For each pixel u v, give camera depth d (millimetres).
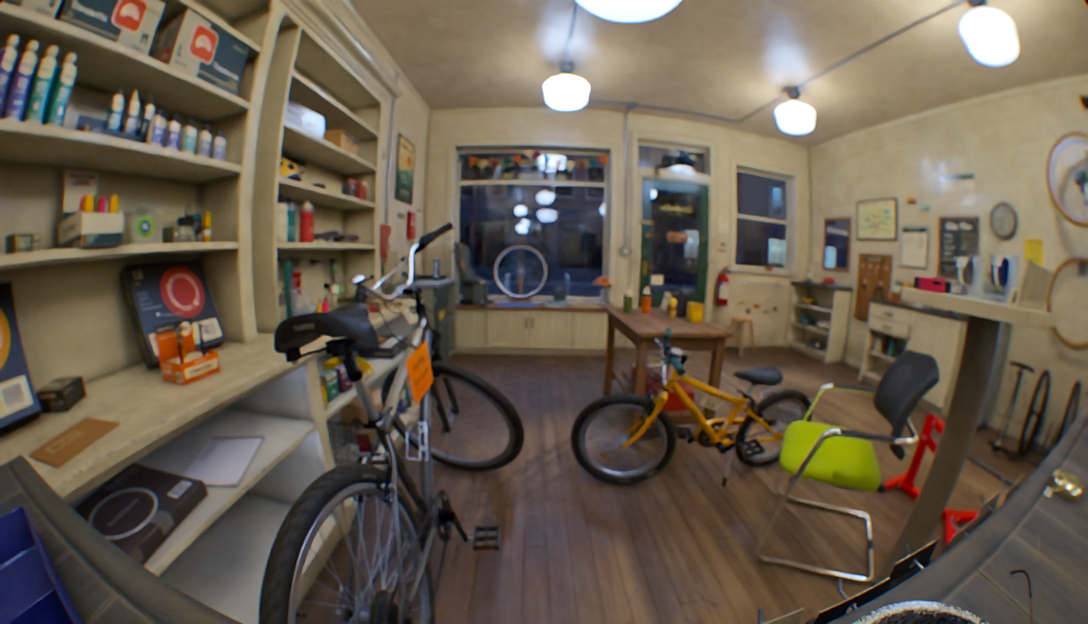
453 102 3754
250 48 826
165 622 101
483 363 3778
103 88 391
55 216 354
